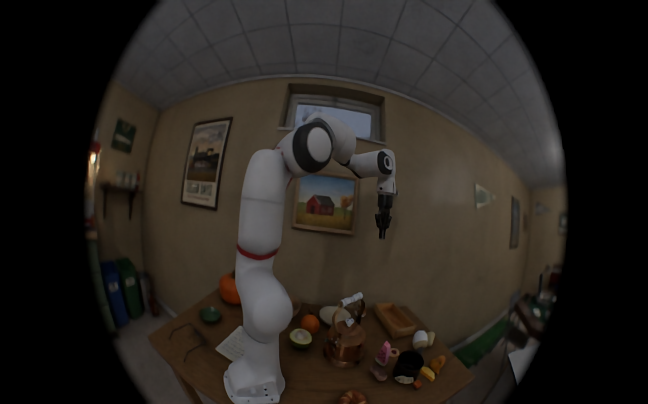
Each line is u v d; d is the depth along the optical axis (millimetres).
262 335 284
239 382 261
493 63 303
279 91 1068
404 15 424
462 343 1029
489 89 509
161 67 479
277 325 262
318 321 736
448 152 1086
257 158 325
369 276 1046
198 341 379
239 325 603
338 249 1046
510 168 1126
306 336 596
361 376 431
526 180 1027
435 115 1094
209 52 649
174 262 1007
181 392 303
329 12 523
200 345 366
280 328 269
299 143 326
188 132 1043
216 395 207
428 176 1074
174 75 673
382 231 704
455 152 1089
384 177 686
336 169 1060
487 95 571
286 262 1037
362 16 518
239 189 1043
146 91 581
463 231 1072
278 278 1033
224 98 1058
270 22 568
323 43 757
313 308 937
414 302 1047
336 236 1048
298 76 1063
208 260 1022
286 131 1060
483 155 1104
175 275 1003
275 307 266
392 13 442
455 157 1088
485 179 1096
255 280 304
